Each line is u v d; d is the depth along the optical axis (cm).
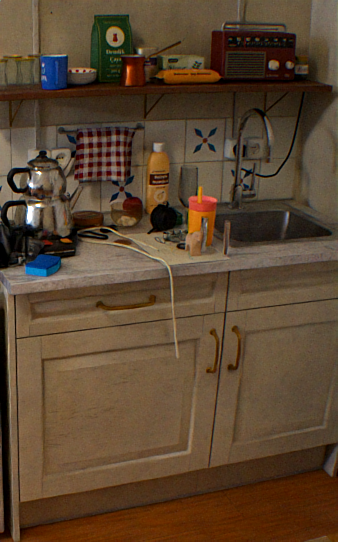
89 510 268.1
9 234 227.5
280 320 244.2
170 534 258.3
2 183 257.2
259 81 249.0
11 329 223.1
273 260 228.9
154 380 242.7
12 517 254.7
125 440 250.3
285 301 241.5
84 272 219.2
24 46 239.1
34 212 231.1
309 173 275.1
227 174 274.7
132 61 229.7
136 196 270.4
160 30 246.3
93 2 237.4
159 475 260.1
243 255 229.6
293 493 274.7
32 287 214.4
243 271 232.9
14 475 245.8
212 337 240.7
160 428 251.5
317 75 259.0
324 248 234.9
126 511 270.3
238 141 261.5
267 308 241.0
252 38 238.4
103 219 256.2
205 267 224.4
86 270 220.6
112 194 268.0
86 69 238.8
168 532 259.3
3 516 252.9
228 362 246.4
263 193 281.4
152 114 258.8
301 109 270.3
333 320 249.9
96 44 235.7
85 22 239.8
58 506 264.1
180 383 245.6
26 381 231.8
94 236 245.3
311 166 273.1
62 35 240.1
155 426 250.7
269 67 243.2
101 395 240.4
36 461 245.4
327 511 264.4
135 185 268.5
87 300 225.4
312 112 266.3
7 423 241.9
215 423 256.1
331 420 268.9
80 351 231.7
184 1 243.5
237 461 266.0
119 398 242.5
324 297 244.5
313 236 259.1
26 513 262.2
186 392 248.1
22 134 251.4
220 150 269.9
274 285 237.9
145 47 240.1
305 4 252.6
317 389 261.0
